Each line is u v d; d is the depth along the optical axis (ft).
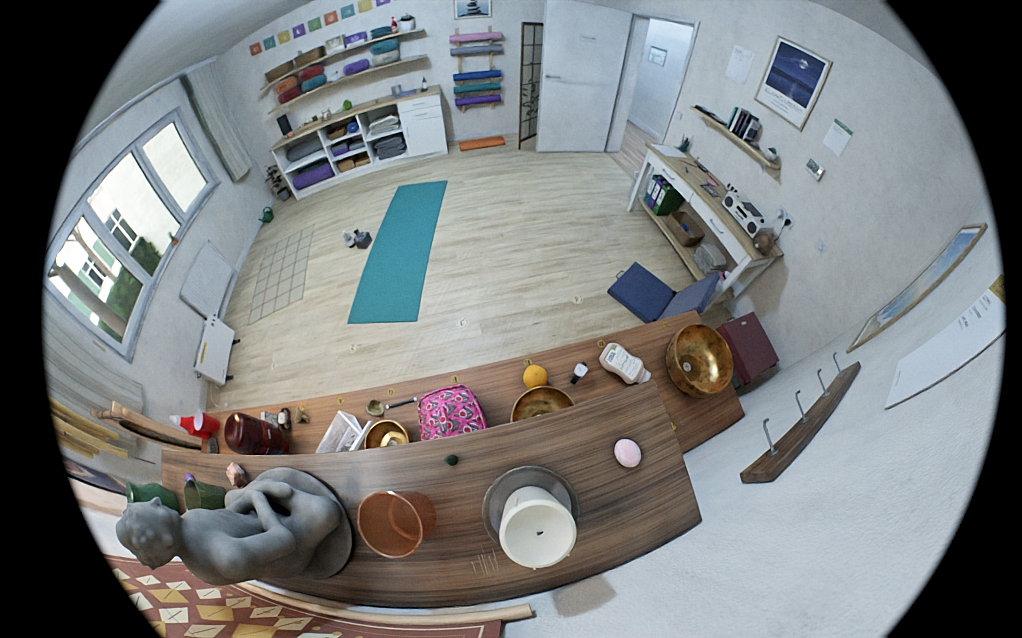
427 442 0.971
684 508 0.832
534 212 8.063
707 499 1.005
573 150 10.332
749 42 2.497
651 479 0.908
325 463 0.874
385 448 0.943
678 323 3.184
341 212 8.203
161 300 2.932
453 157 9.940
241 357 5.207
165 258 3.105
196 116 2.762
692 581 0.445
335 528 0.696
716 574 0.416
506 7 5.818
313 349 5.542
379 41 5.726
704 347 2.873
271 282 6.565
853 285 2.619
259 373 5.056
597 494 0.887
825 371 1.776
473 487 0.894
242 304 6.117
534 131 10.274
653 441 0.989
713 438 2.397
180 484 0.539
